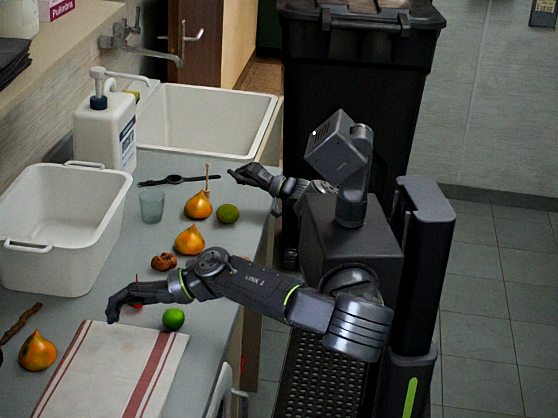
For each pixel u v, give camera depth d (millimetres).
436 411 2941
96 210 2143
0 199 1939
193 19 3396
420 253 1682
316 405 2918
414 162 4332
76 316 1827
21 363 1653
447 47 4017
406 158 3412
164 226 2194
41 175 2116
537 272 3806
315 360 3139
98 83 2206
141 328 1794
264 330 3291
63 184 2125
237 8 5158
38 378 1640
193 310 1878
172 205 2296
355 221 1703
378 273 1648
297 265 3724
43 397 1586
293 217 3523
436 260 1694
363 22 3016
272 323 3335
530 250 3977
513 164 4256
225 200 2342
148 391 1622
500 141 4207
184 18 3185
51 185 2130
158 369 1681
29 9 1717
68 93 2471
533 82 4036
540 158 4219
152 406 1584
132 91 2939
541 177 4268
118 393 1612
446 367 3162
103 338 1758
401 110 3291
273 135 2897
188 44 3339
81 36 1785
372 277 1632
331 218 1748
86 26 1850
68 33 1798
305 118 3311
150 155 2563
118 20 2850
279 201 4239
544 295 3642
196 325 1830
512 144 4205
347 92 3259
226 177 2467
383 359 1871
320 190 1903
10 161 2121
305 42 3154
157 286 1446
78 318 1821
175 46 3111
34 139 2260
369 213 1778
